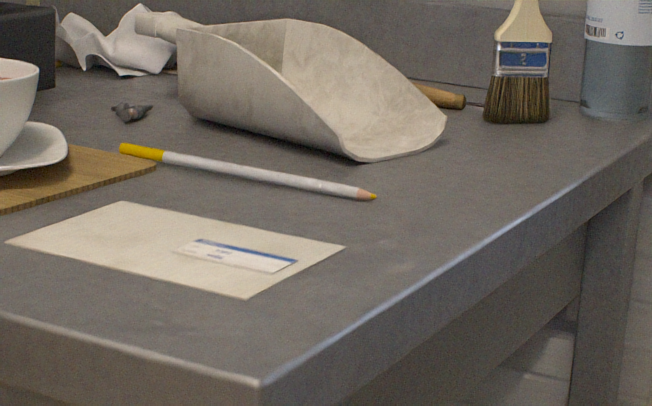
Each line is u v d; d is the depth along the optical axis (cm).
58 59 128.3
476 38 127.2
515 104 111.6
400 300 67.8
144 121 105.7
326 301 66.1
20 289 65.3
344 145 93.2
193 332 60.9
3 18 102.7
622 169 104.5
